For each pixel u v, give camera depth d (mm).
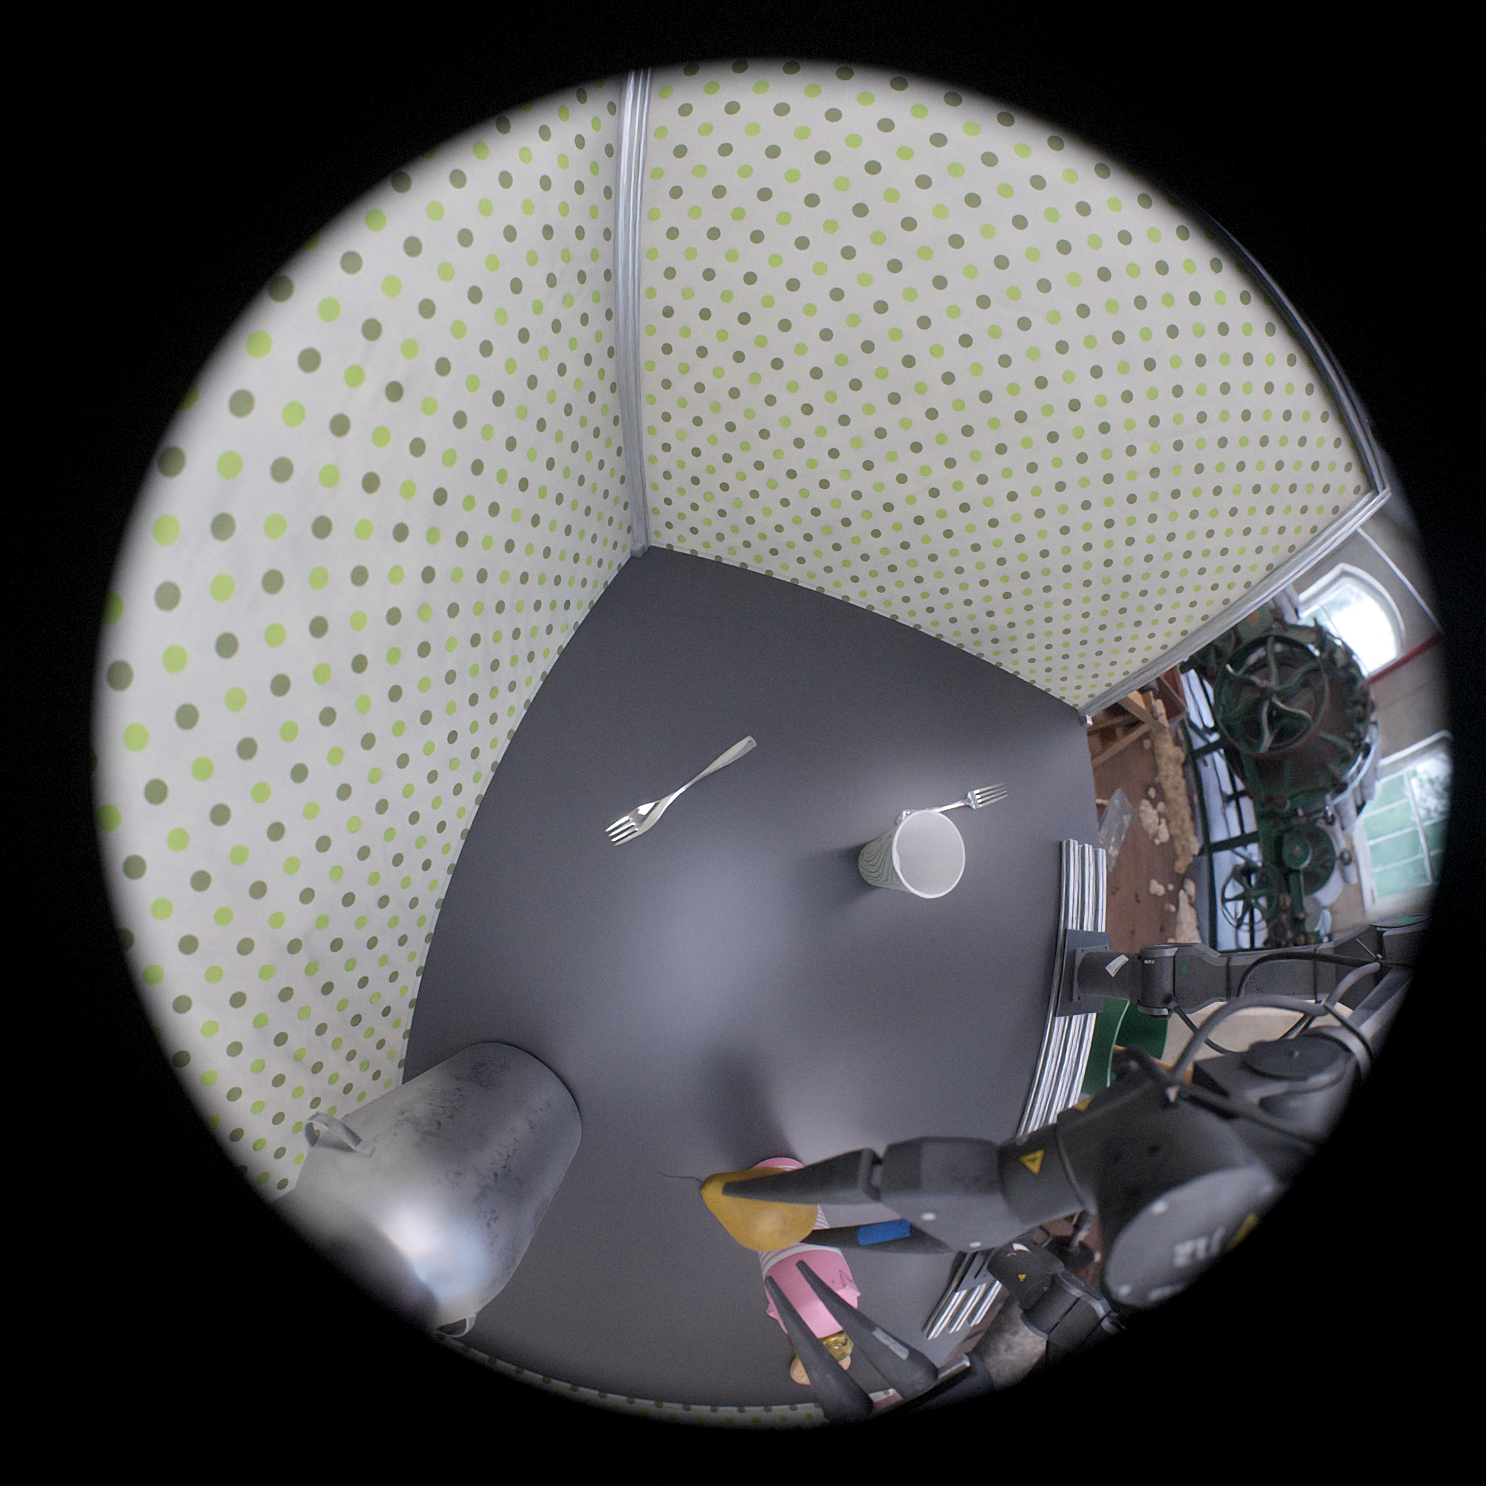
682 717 422
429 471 146
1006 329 161
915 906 379
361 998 155
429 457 140
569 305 153
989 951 368
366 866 179
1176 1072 53
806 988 326
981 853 419
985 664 559
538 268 102
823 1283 71
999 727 509
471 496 194
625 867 345
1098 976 305
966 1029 324
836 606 541
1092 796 498
